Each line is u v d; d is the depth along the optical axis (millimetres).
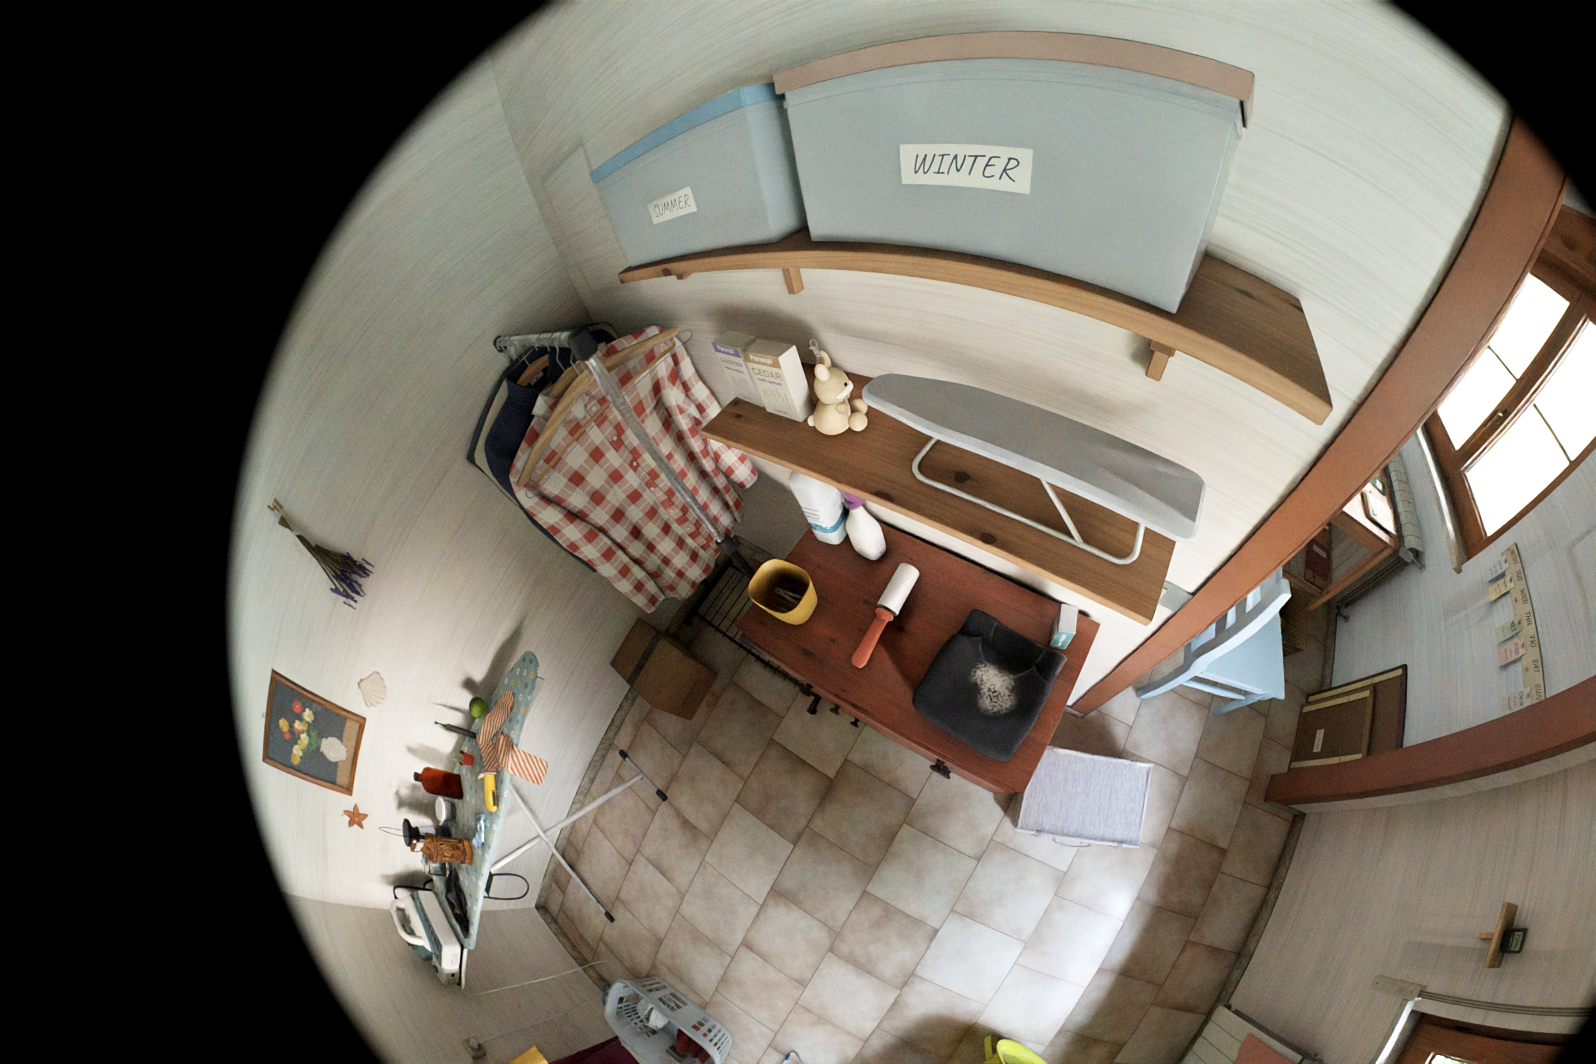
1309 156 123
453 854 474
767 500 1347
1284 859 1359
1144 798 1358
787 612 849
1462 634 845
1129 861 1445
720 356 540
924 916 1363
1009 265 209
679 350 674
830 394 504
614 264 540
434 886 437
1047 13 92
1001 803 1554
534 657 853
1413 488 1309
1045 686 834
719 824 1472
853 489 536
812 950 1276
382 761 360
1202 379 388
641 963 1131
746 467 1055
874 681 887
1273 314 214
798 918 1332
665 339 528
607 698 1496
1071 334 426
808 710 1651
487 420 516
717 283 545
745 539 1944
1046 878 1428
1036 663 884
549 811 1215
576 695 1309
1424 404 225
